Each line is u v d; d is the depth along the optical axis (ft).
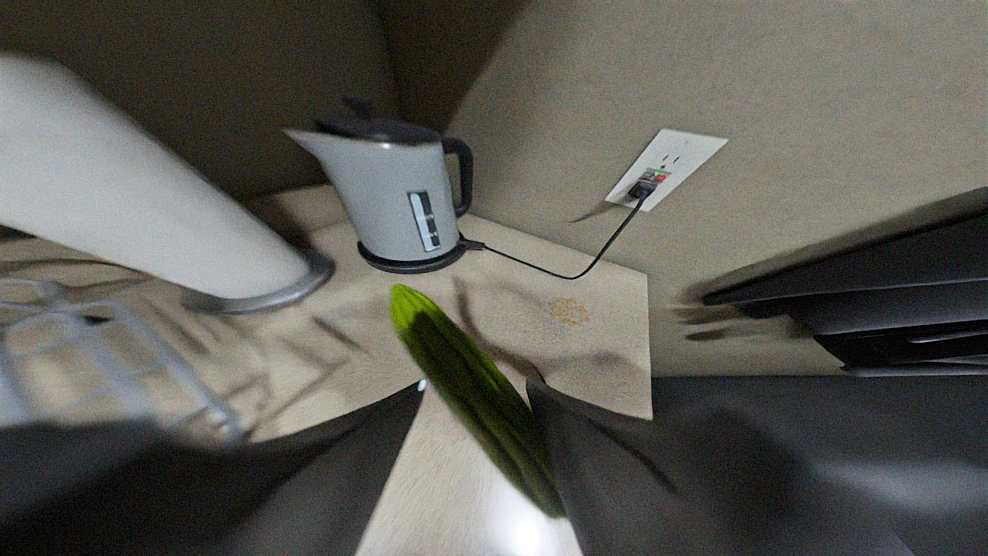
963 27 0.416
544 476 0.270
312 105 0.852
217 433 0.469
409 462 0.473
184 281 0.576
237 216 0.570
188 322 0.653
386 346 0.678
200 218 0.493
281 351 0.623
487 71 0.836
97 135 0.349
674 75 0.628
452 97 0.978
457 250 1.082
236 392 0.531
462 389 0.308
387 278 0.919
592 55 0.673
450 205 0.828
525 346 0.746
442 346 0.335
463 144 0.824
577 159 0.936
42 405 0.467
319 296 0.796
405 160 0.558
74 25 0.459
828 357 1.124
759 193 0.744
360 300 0.807
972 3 0.398
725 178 0.755
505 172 1.160
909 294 0.614
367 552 0.375
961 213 0.584
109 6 0.475
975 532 0.704
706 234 0.930
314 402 0.537
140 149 0.396
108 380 0.469
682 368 1.893
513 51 0.754
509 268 1.094
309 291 0.787
